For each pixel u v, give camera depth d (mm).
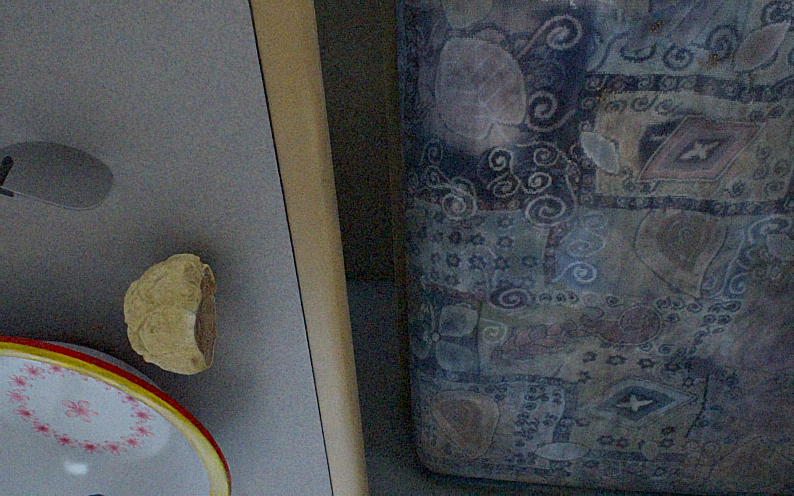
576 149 631
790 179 621
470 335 794
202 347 364
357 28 1031
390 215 1239
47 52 320
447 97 615
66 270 406
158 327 345
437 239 712
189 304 349
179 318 344
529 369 816
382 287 1325
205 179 357
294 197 361
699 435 851
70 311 427
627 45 573
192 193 363
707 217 655
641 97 598
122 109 336
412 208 709
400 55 619
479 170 654
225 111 331
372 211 1237
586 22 564
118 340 440
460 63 594
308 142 341
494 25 571
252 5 300
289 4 299
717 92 587
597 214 666
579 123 616
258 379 452
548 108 611
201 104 330
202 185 359
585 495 988
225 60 315
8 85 333
